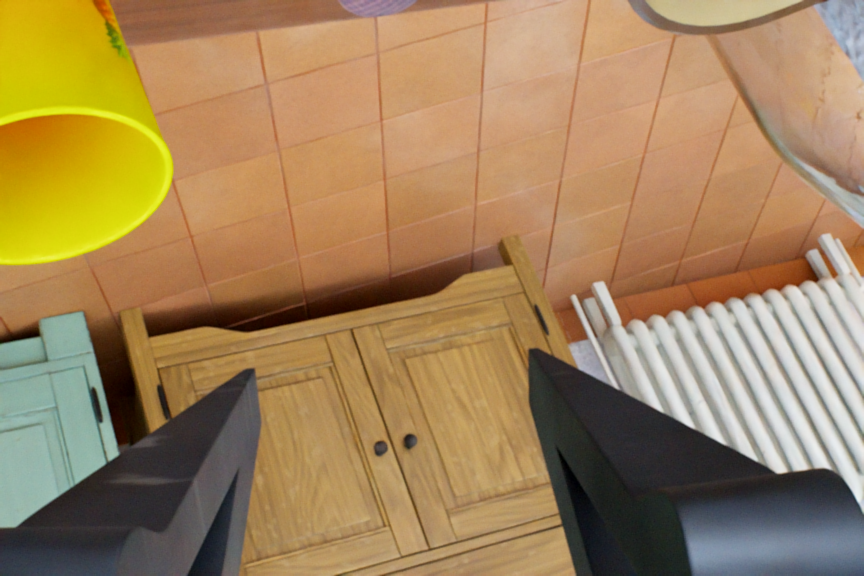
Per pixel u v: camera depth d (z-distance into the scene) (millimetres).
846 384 3302
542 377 193
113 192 444
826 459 3170
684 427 168
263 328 2922
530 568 2510
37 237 439
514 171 2710
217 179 2373
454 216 2785
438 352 2741
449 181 2656
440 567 2476
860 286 3546
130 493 159
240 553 188
